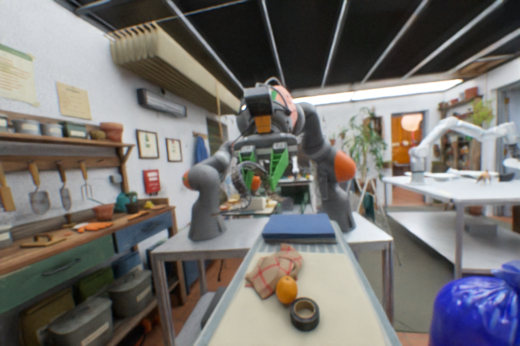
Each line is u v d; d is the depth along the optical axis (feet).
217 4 4.278
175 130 7.109
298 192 12.186
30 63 3.224
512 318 2.051
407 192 16.249
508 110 8.470
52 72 3.540
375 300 1.171
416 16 4.895
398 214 8.607
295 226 2.239
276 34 5.481
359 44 6.259
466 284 2.588
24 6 3.159
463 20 5.321
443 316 2.590
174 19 4.609
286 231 2.101
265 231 2.150
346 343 0.908
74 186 3.818
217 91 7.372
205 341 0.976
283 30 5.331
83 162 3.792
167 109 6.395
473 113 9.259
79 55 4.016
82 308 2.914
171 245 3.141
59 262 2.380
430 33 5.866
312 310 1.110
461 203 4.265
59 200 3.558
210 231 3.335
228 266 6.514
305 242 2.063
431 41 6.309
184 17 4.541
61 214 3.575
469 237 5.841
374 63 7.652
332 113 12.784
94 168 4.225
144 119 5.700
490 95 8.743
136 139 5.380
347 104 12.569
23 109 3.126
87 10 3.882
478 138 5.764
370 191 11.424
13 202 2.754
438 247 5.405
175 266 4.684
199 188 3.296
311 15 4.831
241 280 1.481
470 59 7.618
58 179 3.563
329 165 3.027
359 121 12.558
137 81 5.508
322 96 10.790
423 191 5.476
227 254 2.888
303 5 4.491
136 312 3.591
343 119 12.708
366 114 12.445
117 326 3.342
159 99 6.105
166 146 6.524
